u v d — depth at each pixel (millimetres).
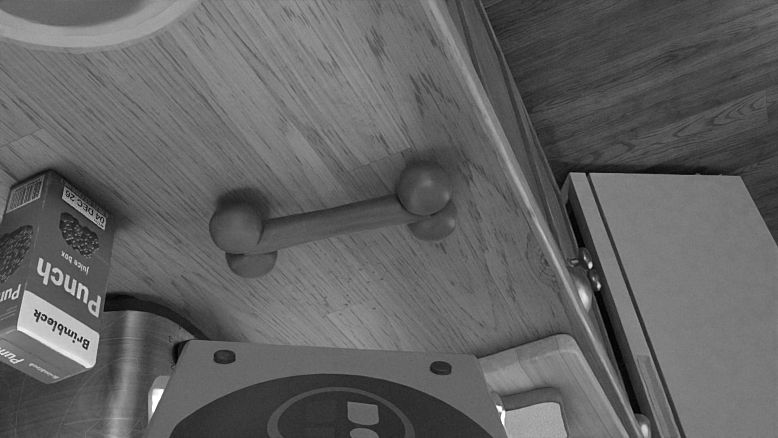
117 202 473
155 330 532
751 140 1876
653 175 1905
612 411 751
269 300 570
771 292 1716
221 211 463
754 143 1885
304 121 438
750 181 1997
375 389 133
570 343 645
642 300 1651
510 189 502
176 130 433
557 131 1781
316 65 408
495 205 513
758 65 1690
